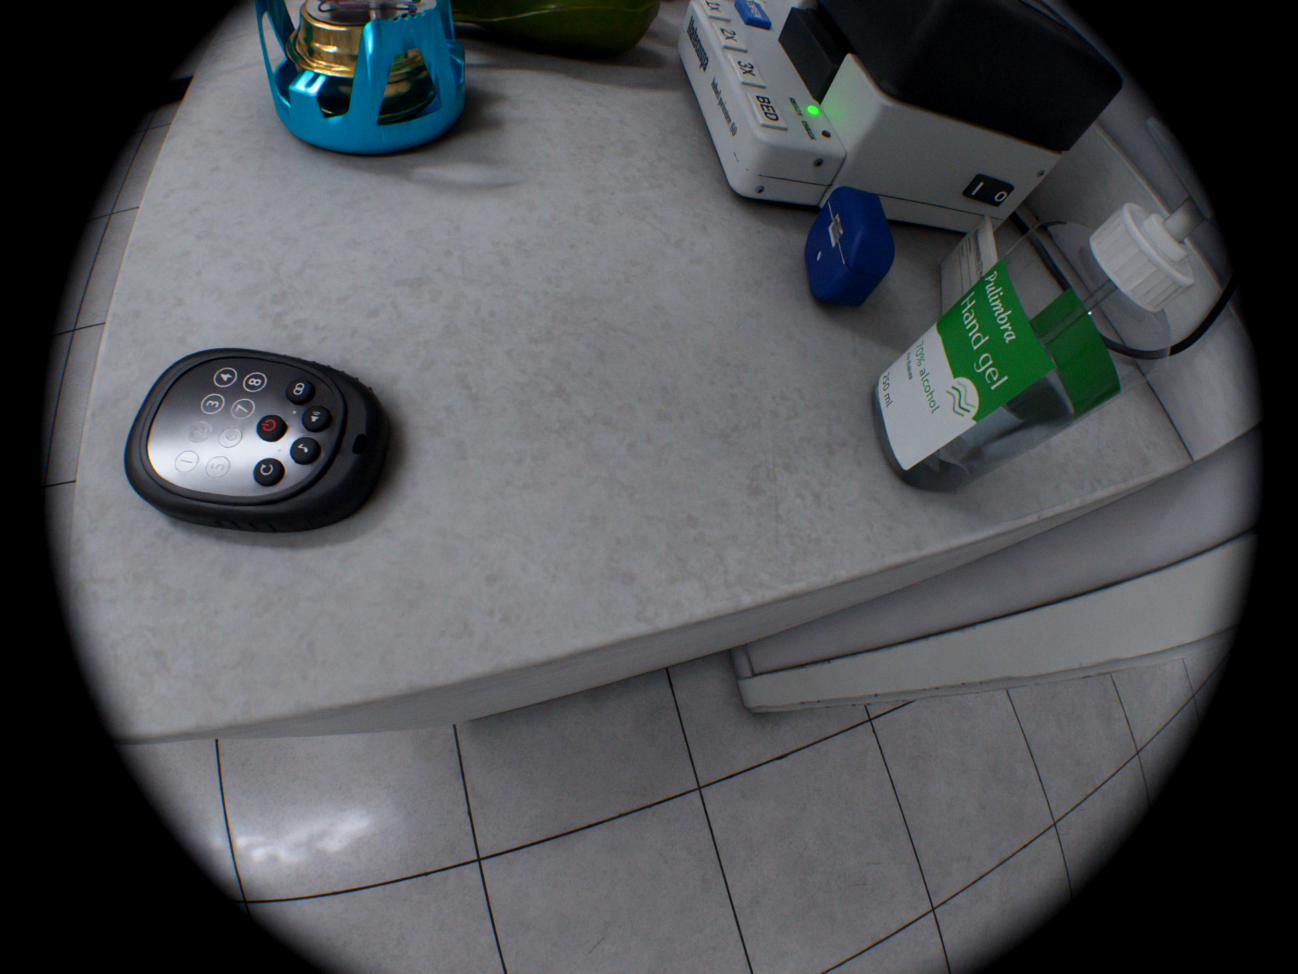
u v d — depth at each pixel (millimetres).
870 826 995
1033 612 450
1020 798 1089
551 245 246
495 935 775
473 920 778
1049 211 382
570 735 948
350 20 204
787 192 288
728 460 217
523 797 884
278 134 238
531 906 809
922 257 320
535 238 245
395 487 179
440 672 157
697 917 857
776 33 325
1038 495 254
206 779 760
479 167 258
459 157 258
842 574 207
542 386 211
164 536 152
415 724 424
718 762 988
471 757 892
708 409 226
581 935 805
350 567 164
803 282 279
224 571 153
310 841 768
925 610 591
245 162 225
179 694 134
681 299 251
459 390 201
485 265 231
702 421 223
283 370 171
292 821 773
